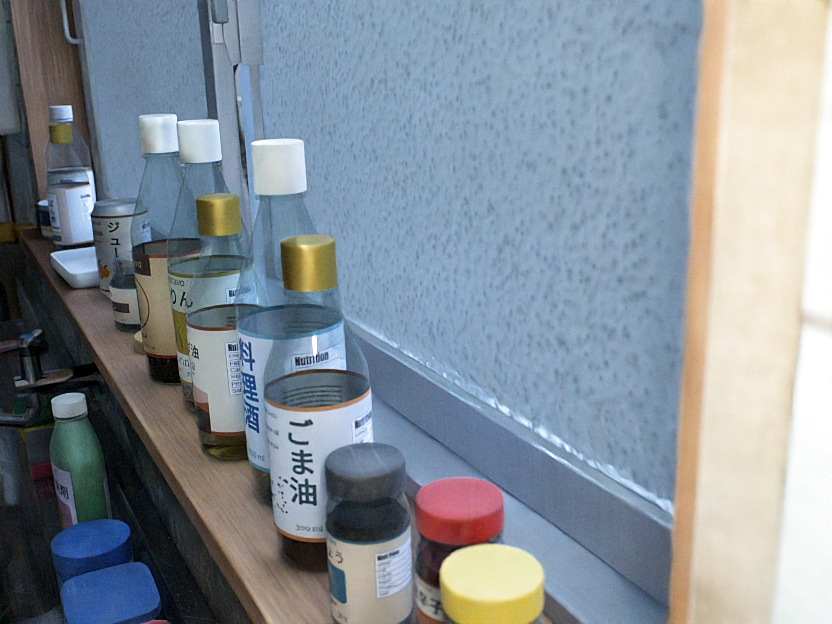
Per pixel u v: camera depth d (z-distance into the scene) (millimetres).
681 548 239
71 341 1395
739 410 214
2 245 2660
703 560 233
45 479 1228
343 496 440
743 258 205
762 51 192
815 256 181
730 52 199
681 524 238
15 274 2366
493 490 418
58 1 1474
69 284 1180
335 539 450
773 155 193
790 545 199
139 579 838
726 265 210
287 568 534
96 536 903
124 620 780
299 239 499
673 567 243
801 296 193
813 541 193
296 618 487
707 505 228
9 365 1675
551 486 535
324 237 502
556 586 484
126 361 892
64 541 896
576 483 511
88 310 1069
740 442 215
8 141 1817
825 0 177
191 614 770
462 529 396
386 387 722
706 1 202
